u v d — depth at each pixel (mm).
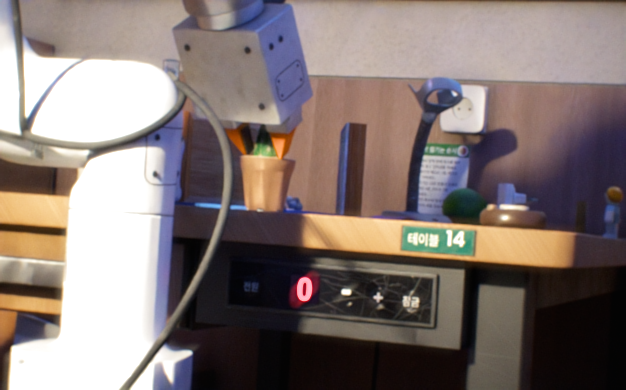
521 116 2380
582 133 2339
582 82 2343
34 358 889
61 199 1204
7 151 971
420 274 1095
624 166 2310
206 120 1460
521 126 2379
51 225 1207
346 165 1434
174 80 971
